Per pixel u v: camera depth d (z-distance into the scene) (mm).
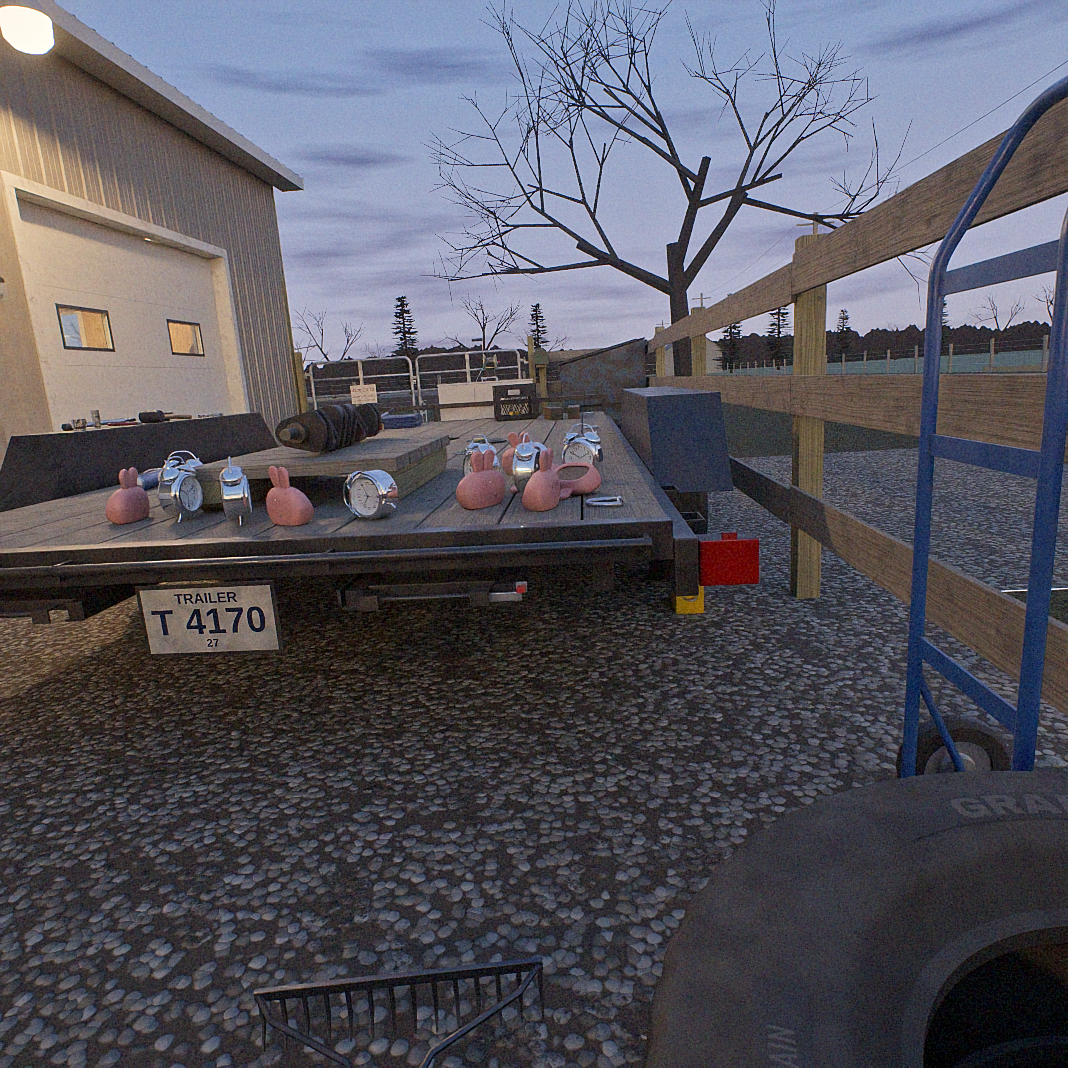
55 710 2107
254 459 2116
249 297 8736
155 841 1444
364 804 1525
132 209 6505
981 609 1366
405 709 1964
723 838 1339
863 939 514
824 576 2927
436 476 2480
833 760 1577
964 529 3551
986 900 574
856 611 2497
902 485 4868
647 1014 983
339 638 2566
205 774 1690
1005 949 557
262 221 9202
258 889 1283
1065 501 4038
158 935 1188
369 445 2367
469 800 1515
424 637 2519
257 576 1569
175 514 1863
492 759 1674
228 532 1686
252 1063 948
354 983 965
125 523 1897
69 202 5658
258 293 8987
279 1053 960
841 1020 449
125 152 6438
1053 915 569
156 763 1757
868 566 1913
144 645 2627
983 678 1924
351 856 1357
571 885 1242
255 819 1497
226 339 8282
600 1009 995
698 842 1333
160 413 3351
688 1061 426
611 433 3811
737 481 3527
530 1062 924
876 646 2183
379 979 966
